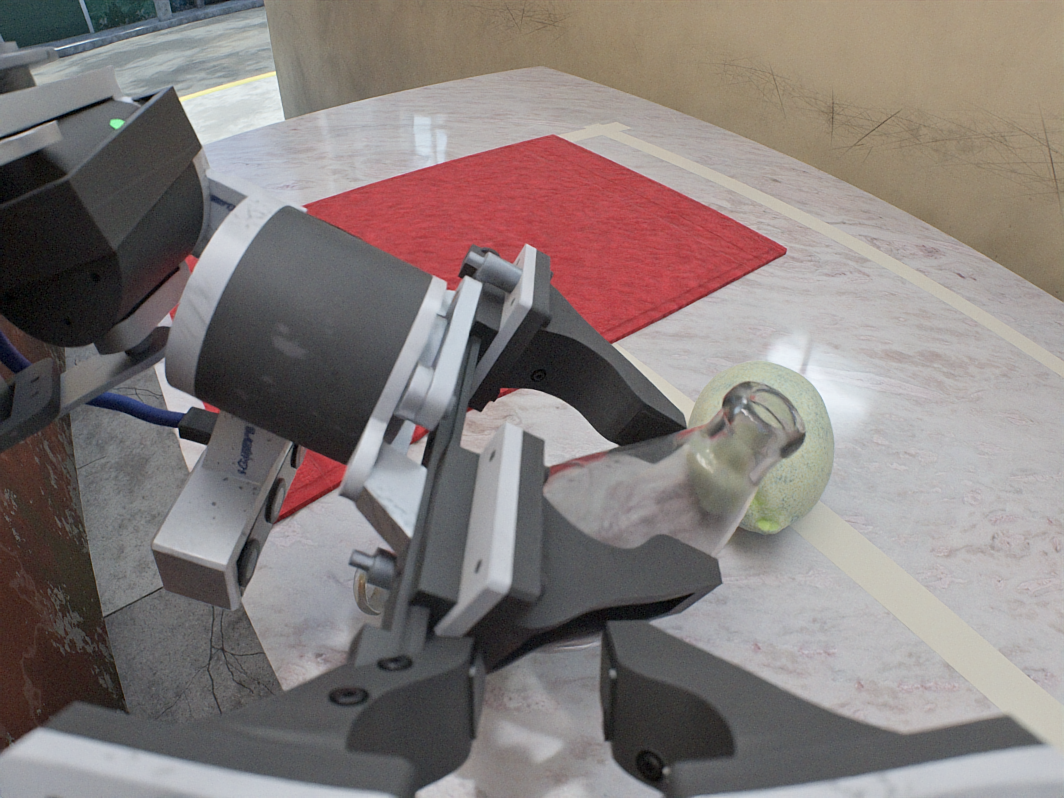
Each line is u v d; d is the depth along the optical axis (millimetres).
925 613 250
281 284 122
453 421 150
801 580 268
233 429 156
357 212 528
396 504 122
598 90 853
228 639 980
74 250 110
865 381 375
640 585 131
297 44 2337
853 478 314
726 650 244
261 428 142
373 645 96
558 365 202
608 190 566
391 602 109
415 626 103
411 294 136
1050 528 282
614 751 97
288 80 2640
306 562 274
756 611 257
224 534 151
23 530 804
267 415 132
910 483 310
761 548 282
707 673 90
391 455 130
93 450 1294
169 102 128
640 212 532
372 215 523
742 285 455
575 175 591
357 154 648
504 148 645
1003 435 338
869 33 630
